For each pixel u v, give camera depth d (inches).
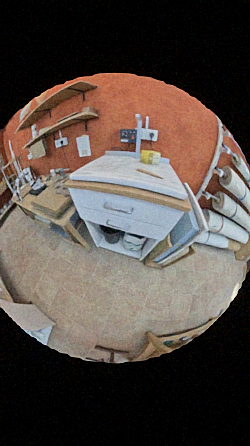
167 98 6.66
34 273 28.98
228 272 19.40
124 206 14.50
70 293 26.19
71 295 25.68
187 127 11.76
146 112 13.35
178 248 20.45
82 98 11.26
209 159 14.72
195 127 10.22
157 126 15.79
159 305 22.30
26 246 38.06
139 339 12.65
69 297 24.99
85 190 14.64
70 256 37.02
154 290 26.84
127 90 8.01
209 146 11.77
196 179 22.08
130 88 7.07
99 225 35.30
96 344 11.01
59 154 32.14
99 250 39.38
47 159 35.62
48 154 32.94
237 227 16.17
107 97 11.19
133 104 12.19
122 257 37.10
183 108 7.17
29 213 40.04
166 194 10.83
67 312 20.39
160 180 11.64
